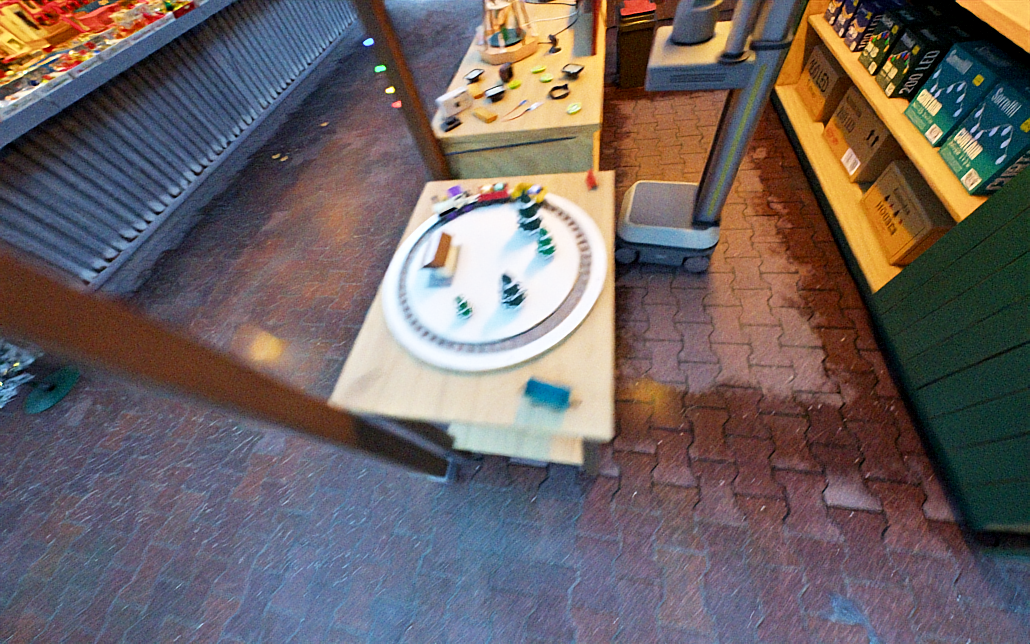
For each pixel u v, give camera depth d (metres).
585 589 1.121
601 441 1.358
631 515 1.209
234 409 0.532
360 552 1.292
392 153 2.856
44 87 2.114
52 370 2.135
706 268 1.658
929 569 1.010
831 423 1.255
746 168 2.044
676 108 2.502
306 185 2.816
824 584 1.031
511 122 1.144
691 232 1.543
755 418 1.307
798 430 1.262
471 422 0.715
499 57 1.383
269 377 0.584
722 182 1.360
